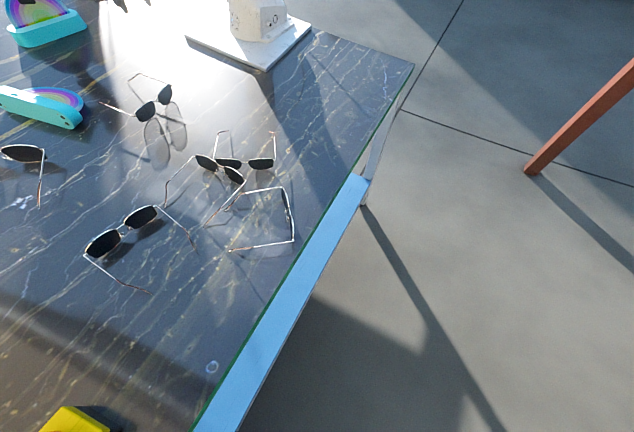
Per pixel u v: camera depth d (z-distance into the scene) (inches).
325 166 30.46
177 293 22.77
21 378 19.71
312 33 42.78
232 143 31.06
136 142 30.03
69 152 28.72
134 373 20.04
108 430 17.41
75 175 27.49
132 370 20.11
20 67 33.73
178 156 29.58
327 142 32.24
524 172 75.48
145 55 36.98
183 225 25.74
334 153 31.49
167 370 20.21
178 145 30.30
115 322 21.50
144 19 40.58
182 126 31.68
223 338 21.39
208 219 26.22
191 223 25.89
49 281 22.67
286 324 43.42
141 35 38.84
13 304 21.78
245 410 37.97
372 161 54.61
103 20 39.49
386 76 39.06
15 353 20.35
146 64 36.17
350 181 58.16
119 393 19.48
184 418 19.01
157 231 25.27
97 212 25.77
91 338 20.93
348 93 36.76
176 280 23.26
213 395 20.36
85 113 31.37
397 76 39.22
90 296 22.29
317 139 32.35
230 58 38.32
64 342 20.75
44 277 22.80
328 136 32.72
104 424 17.77
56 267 23.21
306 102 35.32
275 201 27.75
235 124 32.50
